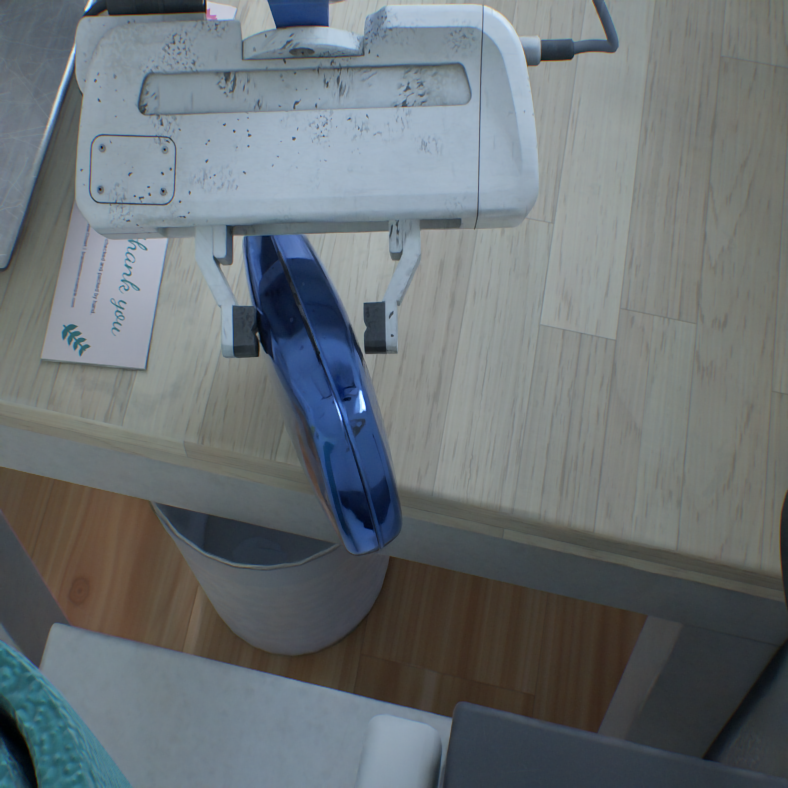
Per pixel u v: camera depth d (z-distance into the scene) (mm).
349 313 659
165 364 649
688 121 703
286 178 538
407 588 1400
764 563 603
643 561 622
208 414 638
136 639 1382
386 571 1408
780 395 637
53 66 678
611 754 493
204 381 645
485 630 1380
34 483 1456
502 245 674
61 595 1403
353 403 498
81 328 656
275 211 539
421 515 638
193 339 654
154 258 671
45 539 1429
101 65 544
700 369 643
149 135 541
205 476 743
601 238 674
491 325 655
